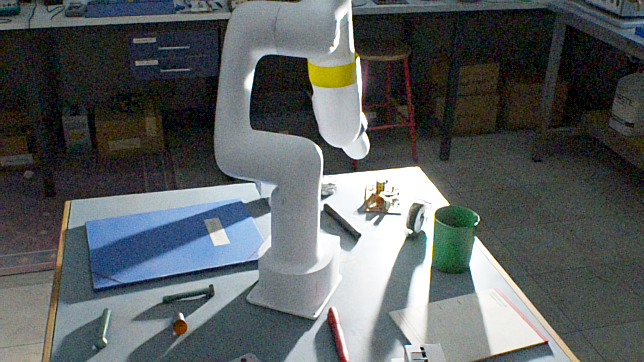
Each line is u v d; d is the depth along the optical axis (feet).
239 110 3.509
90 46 11.161
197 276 4.003
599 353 7.208
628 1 9.345
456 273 4.083
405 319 3.674
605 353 7.209
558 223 9.578
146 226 4.424
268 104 12.026
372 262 4.176
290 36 3.359
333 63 3.745
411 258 4.224
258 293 3.840
